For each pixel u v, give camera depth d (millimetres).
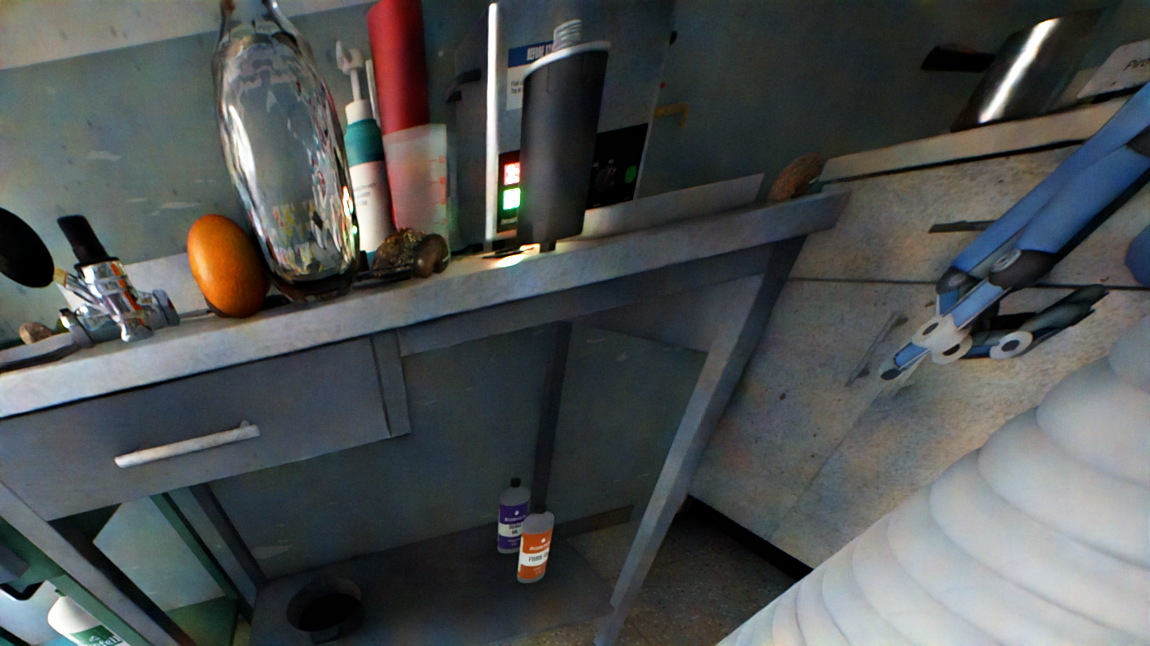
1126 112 299
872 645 323
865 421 839
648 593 1182
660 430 1192
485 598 1026
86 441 409
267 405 423
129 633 686
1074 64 770
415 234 471
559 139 331
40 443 401
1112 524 211
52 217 621
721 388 539
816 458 947
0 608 1126
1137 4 707
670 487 663
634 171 544
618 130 514
